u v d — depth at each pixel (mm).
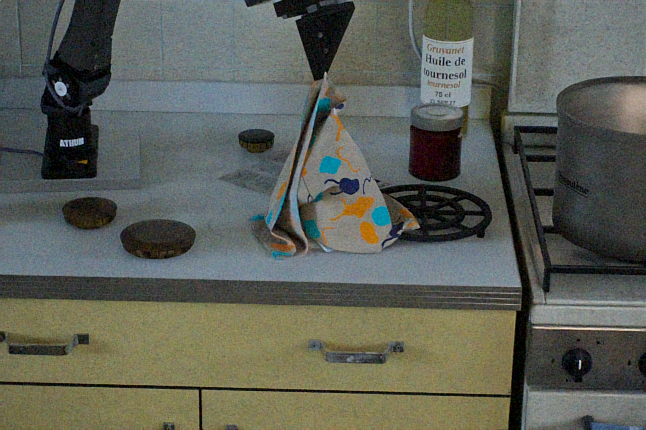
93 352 2019
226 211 2132
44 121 2442
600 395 1999
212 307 1988
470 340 1995
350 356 1970
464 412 2037
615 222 1963
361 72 2468
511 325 1985
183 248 1983
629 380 1988
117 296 1952
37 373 2034
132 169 2218
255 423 2053
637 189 1936
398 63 2459
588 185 1968
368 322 1989
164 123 2440
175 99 2477
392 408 2038
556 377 1990
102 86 2214
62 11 2443
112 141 2317
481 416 2039
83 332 2008
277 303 1949
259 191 2195
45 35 2459
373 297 1942
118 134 2343
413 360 2009
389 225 2023
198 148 2344
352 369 2017
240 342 2006
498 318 1981
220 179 2233
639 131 2130
